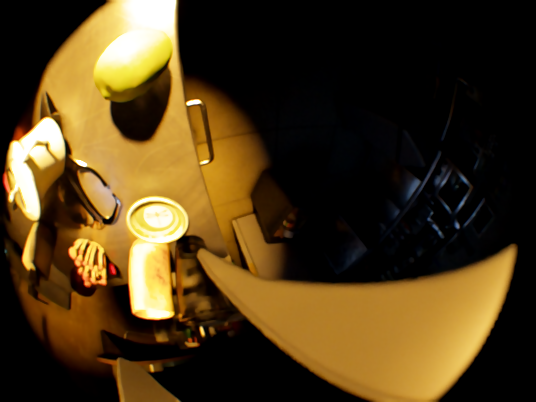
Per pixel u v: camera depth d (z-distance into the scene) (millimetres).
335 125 1239
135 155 149
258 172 1324
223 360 1605
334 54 727
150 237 224
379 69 853
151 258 217
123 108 105
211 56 584
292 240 1316
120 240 219
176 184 203
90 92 66
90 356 148
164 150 164
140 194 186
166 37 57
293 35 585
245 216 1622
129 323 530
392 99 724
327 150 1427
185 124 154
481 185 474
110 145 123
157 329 570
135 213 189
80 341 152
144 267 200
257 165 1270
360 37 590
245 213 1623
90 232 174
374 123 863
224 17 404
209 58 590
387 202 1525
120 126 116
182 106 138
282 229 1193
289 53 688
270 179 1227
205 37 478
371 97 837
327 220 1859
